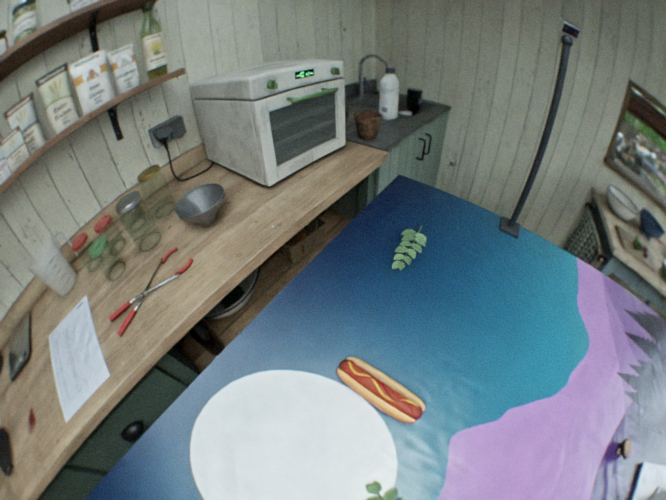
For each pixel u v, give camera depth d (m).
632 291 1.011
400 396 0.319
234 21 0.644
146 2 0.312
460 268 0.509
